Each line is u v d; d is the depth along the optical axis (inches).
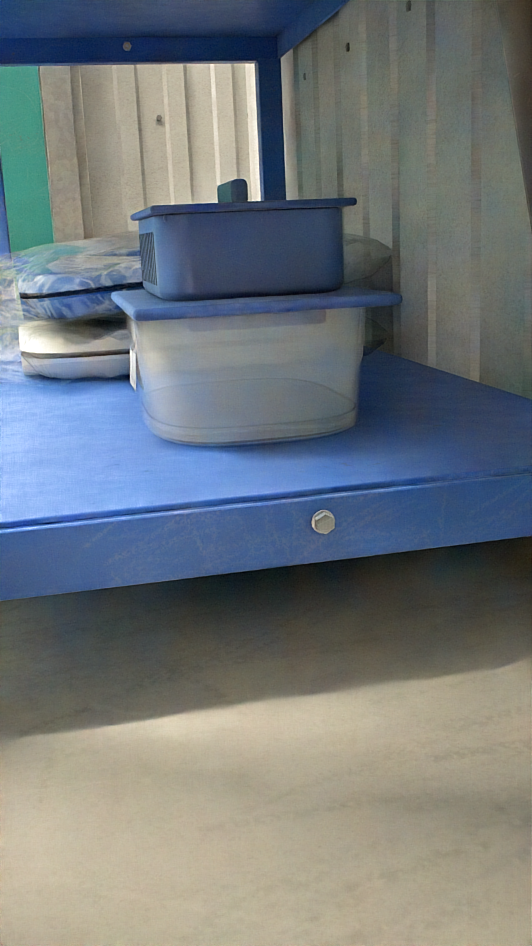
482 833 13.90
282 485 19.23
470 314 32.40
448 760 15.89
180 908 12.63
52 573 17.88
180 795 15.25
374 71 39.83
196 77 64.17
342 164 45.48
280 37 50.92
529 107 13.32
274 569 25.47
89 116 63.27
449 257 34.19
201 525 18.33
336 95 44.82
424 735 16.72
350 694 18.35
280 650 20.46
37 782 15.80
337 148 45.47
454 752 16.12
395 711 17.61
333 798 14.97
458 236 32.71
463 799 14.77
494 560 25.34
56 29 47.36
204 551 18.48
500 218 29.94
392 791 15.08
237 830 14.27
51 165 61.58
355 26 40.94
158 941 12.03
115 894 12.96
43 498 19.09
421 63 34.28
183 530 18.27
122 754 16.56
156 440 24.16
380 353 39.30
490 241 30.81
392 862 13.36
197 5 43.98
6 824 14.66
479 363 32.60
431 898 12.59
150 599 23.74
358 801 14.86
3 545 17.54
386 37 37.45
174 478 20.21
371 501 19.03
